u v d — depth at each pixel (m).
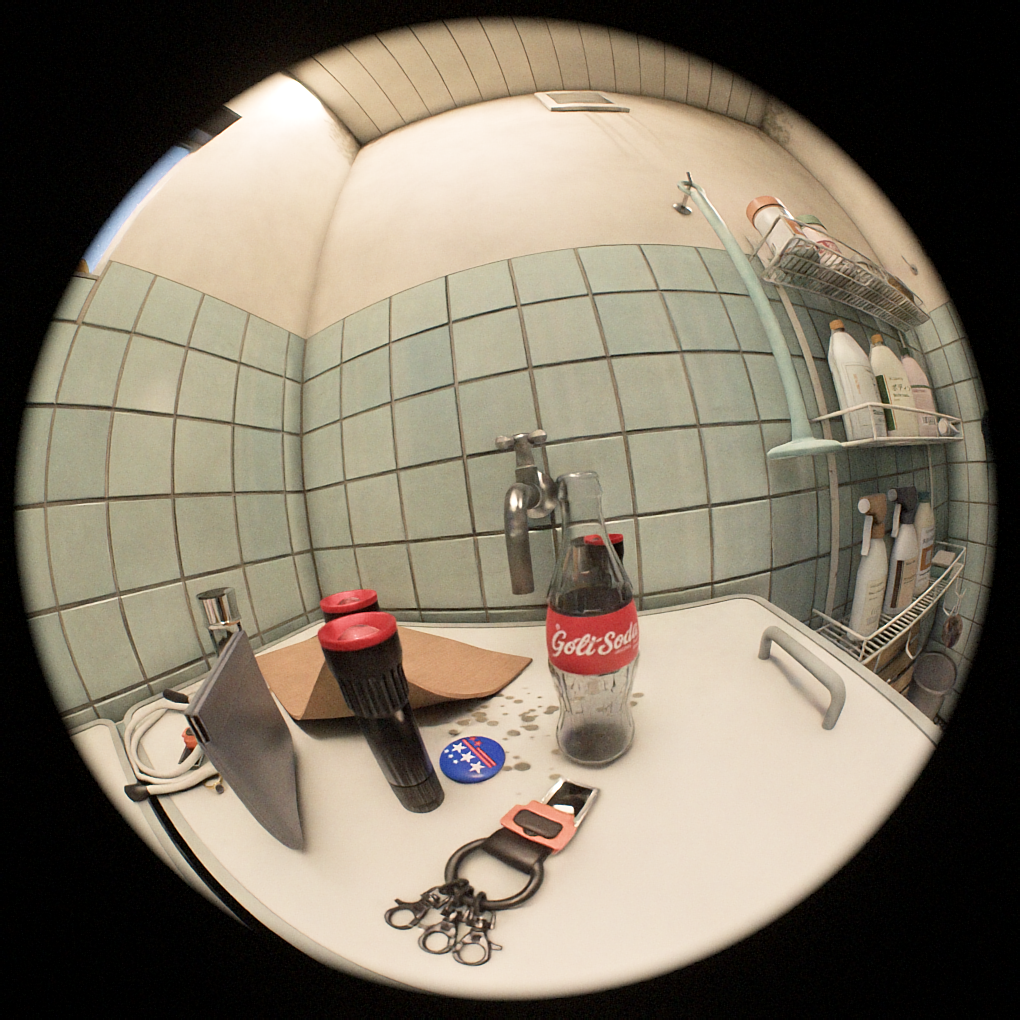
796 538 0.313
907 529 0.171
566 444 0.382
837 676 0.085
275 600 0.382
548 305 0.374
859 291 0.164
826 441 0.204
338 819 0.090
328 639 0.101
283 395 0.433
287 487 0.441
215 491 0.296
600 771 0.130
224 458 0.313
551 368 0.380
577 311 0.366
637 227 0.332
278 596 0.390
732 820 0.059
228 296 0.267
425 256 0.412
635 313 0.349
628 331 0.354
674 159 0.278
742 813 0.060
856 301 0.196
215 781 0.075
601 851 0.072
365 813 0.100
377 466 0.443
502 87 0.269
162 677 0.152
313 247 0.436
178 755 0.075
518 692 0.235
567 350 0.374
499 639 0.351
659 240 0.326
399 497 0.438
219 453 0.304
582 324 0.367
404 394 0.428
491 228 0.384
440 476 0.421
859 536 0.273
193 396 0.248
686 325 0.334
